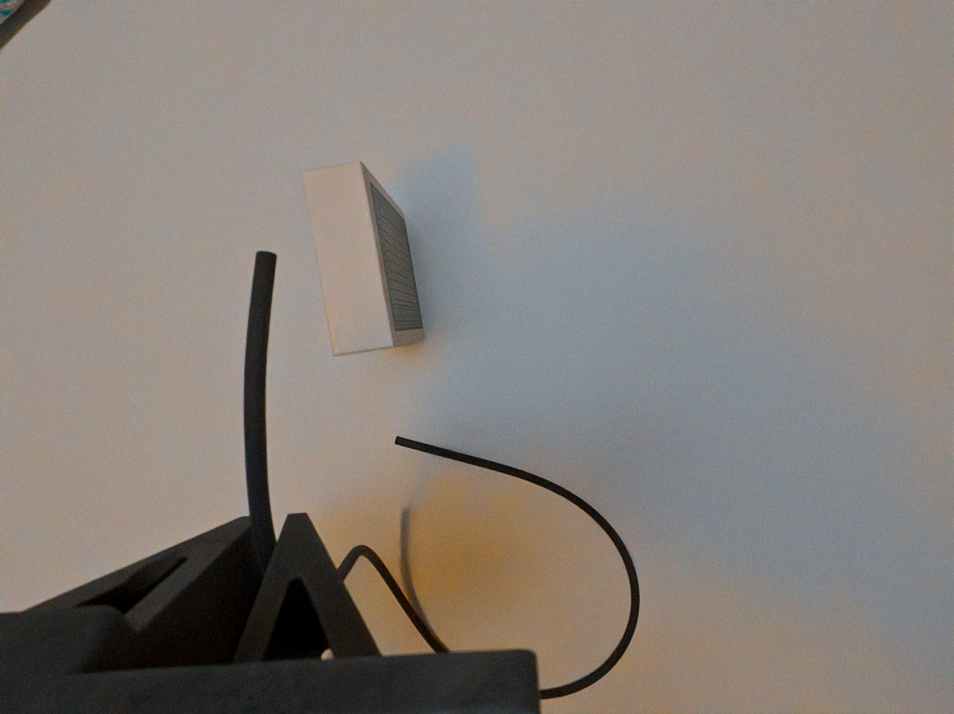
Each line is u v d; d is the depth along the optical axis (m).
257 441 0.113
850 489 0.288
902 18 0.278
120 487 0.290
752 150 0.281
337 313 0.195
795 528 0.289
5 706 0.073
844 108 0.280
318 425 0.288
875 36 0.278
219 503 0.290
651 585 0.290
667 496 0.288
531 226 0.283
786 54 0.279
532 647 0.292
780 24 0.278
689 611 0.291
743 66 0.279
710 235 0.283
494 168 0.282
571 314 0.285
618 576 0.290
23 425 0.289
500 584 0.291
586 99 0.280
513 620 0.292
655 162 0.281
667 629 0.291
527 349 0.286
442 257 0.284
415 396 0.287
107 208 0.284
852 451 0.287
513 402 0.287
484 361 0.286
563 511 0.289
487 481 0.289
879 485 0.287
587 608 0.291
